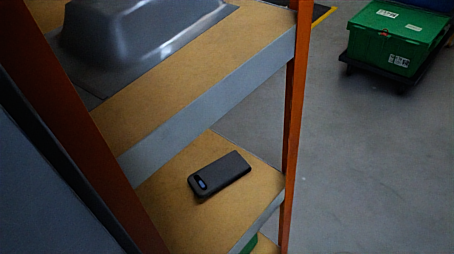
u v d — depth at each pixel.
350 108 1.678
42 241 0.105
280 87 1.847
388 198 1.300
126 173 0.287
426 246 1.155
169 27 0.400
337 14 2.377
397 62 1.579
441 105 1.636
